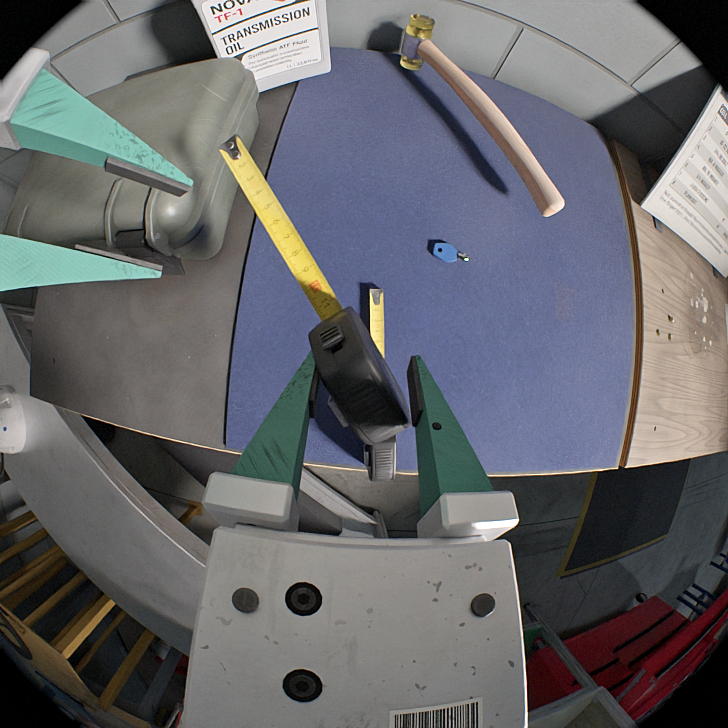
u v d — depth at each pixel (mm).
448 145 295
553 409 308
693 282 334
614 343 313
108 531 363
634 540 1331
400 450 297
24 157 351
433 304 297
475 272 299
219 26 154
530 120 302
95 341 277
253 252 285
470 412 301
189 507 1157
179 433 286
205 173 199
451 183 296
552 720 472
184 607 373
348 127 288
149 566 368
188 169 179
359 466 298
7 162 327
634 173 321
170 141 168
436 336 297
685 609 1550
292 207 286
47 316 269
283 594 52
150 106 165
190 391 287
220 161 206
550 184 239
